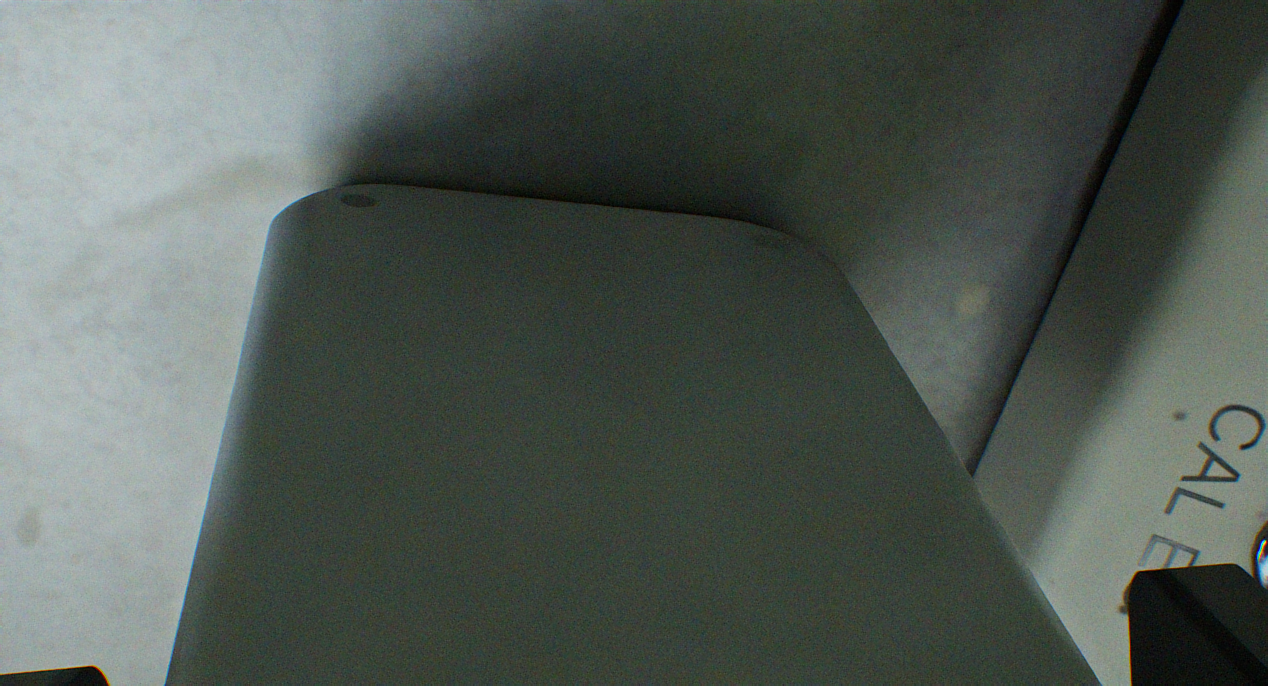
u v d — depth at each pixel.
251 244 0.202
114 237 0.199
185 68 0.190
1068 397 0.205
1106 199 0.206
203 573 0.117
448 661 0.110
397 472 0.132
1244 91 0.181
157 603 0.225
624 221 0.197
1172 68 0.197
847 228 0.213
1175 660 0.104
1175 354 0.190
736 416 0.152
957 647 0.122
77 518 0.217
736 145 0.205
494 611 0.117
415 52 0.193
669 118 0.202
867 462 0.148
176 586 0.224
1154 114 0.198
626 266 0.183
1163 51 0.200
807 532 0.135
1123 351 0.195
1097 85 0.209
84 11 0.185
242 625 0.110
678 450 0.144
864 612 0.125
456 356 0.154
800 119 0.205
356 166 0.199
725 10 0.197
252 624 0.111
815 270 0.192
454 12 0.192
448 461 0.135
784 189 0.209
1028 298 0.223
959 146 0.210
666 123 0.202
